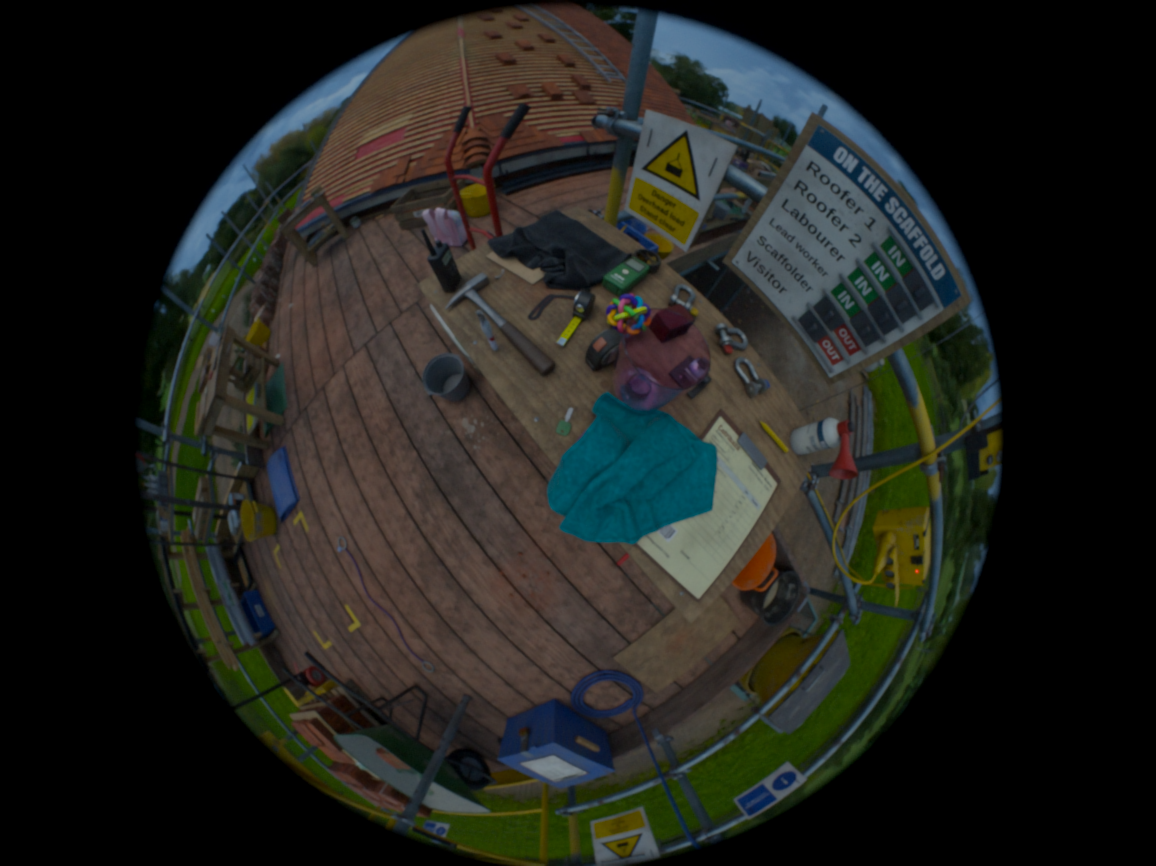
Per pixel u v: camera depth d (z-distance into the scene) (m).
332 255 1.616
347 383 1.292
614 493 0.378
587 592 1.107
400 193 1.502
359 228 1.714
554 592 1.102
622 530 0.409
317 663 0.462
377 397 1.277
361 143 0.906
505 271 0.527
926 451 0.173
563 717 0.821
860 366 0.294
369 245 1.609
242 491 0.943
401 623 1.007
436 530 1.142
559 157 1.666
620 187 0.565
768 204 0.258
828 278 0.259
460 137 1.143
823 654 0.506
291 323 1.415
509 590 1.096
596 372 0.476
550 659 1.014
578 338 0.490
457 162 1.310
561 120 1.346
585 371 0.475
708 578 0.394
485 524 1.162
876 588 3.047
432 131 1.058
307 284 1.529
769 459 0.452
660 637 1.042
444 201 1.405
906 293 0.110
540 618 1.069
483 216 1.654
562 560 1.139
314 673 0.700
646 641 1.037
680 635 1.043
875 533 0.334
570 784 0.484
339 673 0.823
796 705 0.423
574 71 0.878
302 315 1.431
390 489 1.172
